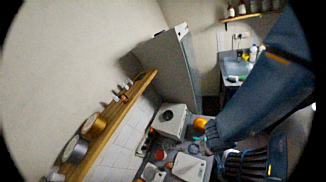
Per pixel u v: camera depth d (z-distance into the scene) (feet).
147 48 1.571
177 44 1.256
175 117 1.921
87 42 1.063
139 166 1.875
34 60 0.530
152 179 1.415
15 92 0.373
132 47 1.839
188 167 1.417
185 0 2.369
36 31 0.484
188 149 1.755
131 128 1.768
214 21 2.487
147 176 1.502
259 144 2.164
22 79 0.436
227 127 0.374
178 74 1.726
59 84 0.796
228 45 2.847
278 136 0.484
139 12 1.976
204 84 5.054
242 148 2.505
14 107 0.356
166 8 2.879
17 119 0.369
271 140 0.583
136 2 1.855
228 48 2.931
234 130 0.321
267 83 0.180
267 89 0.180
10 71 0.319
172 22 3.260
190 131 2.078
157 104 2.622
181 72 1.651
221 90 4.436
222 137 0.401
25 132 0.419
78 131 0.956
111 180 1.209
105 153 1.246
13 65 0.340
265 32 1.678
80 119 1.001
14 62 0.345
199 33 3.118
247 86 0.274
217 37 2.855
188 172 1.339
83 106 1.052
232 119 0.348
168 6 2.785
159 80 2.161
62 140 0.760
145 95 2.177
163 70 1.835
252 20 1.725
